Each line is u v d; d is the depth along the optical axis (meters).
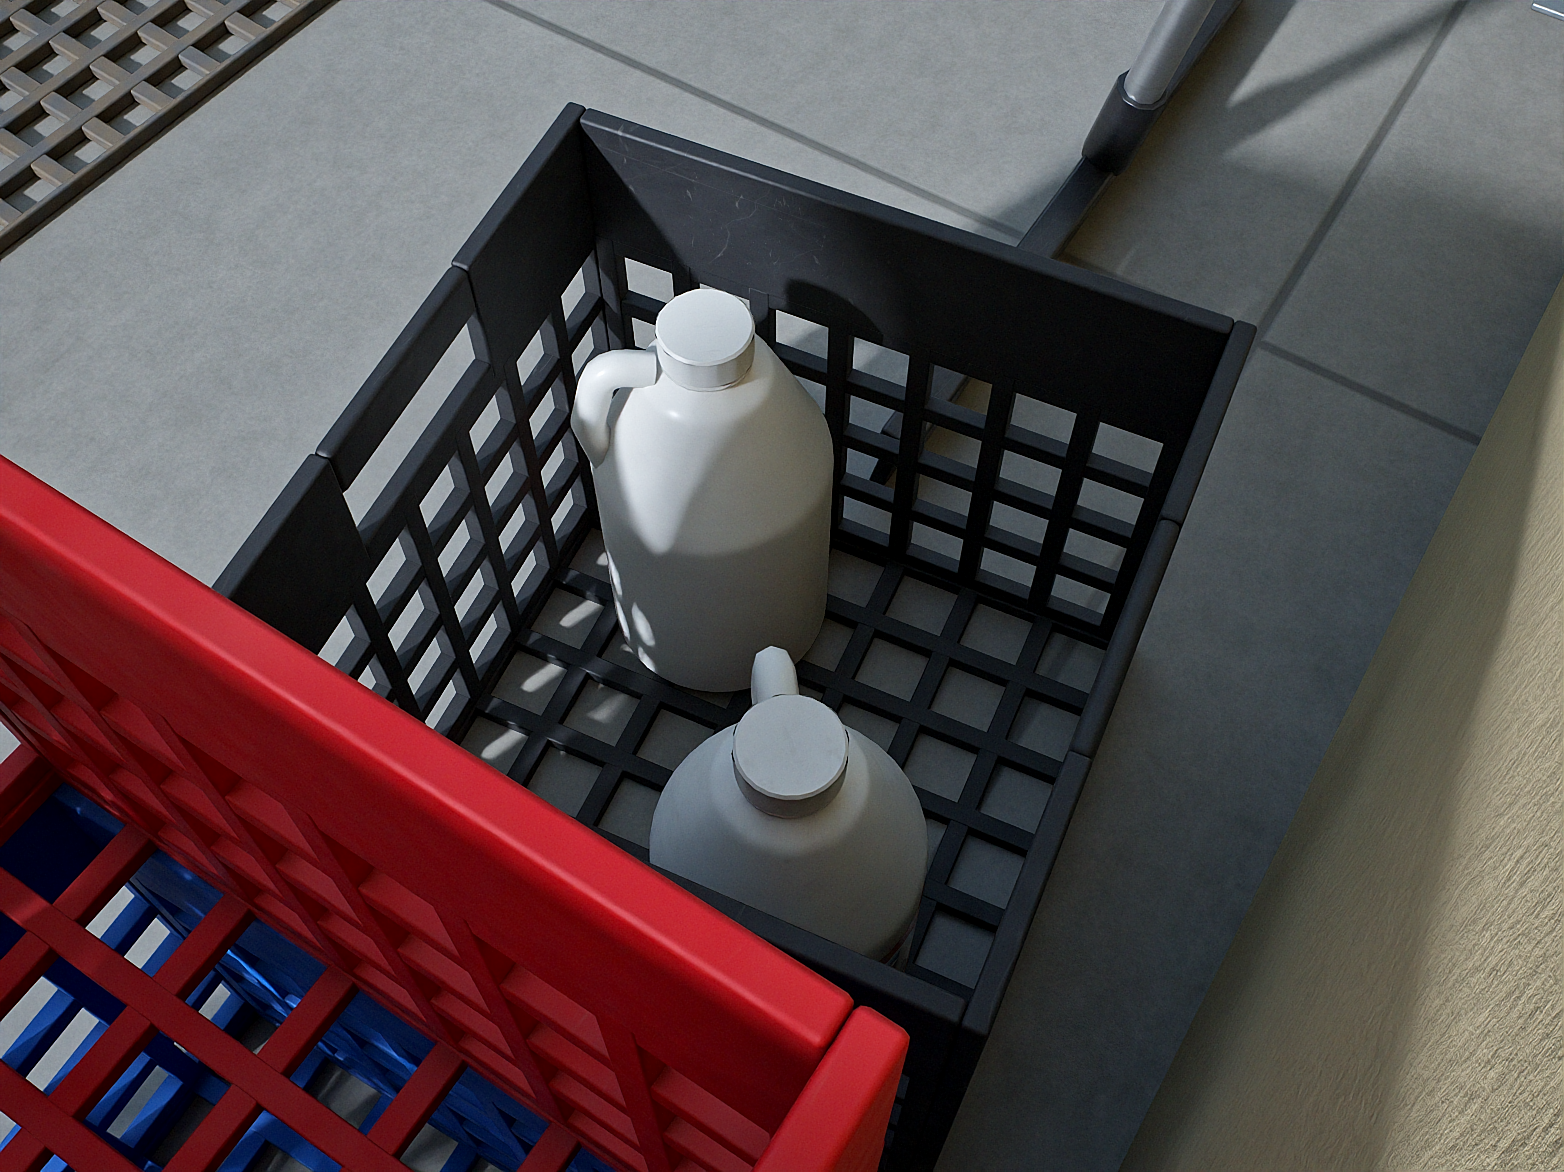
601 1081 0.403
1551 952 0.234
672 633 0.832
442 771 0.264
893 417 0.933
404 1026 0.549
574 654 0.900
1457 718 0.455
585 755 0.870
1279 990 0.525
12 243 1.068
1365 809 0.557
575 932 0.278
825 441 0.780
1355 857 0.514
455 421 0.733
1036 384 0.753
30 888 0.537
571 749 0.872
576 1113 0.488
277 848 0.428
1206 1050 0.657
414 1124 0.498
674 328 0.706
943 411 0.803
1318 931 0.507
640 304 0.838
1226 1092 0.520
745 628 0.824
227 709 0.305
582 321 0.832
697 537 0.753
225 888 0.536
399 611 0.751
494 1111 0.604
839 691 0.889
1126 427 0.751
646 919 0.251
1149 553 0.618
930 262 0.716
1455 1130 0.234
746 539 0.756
